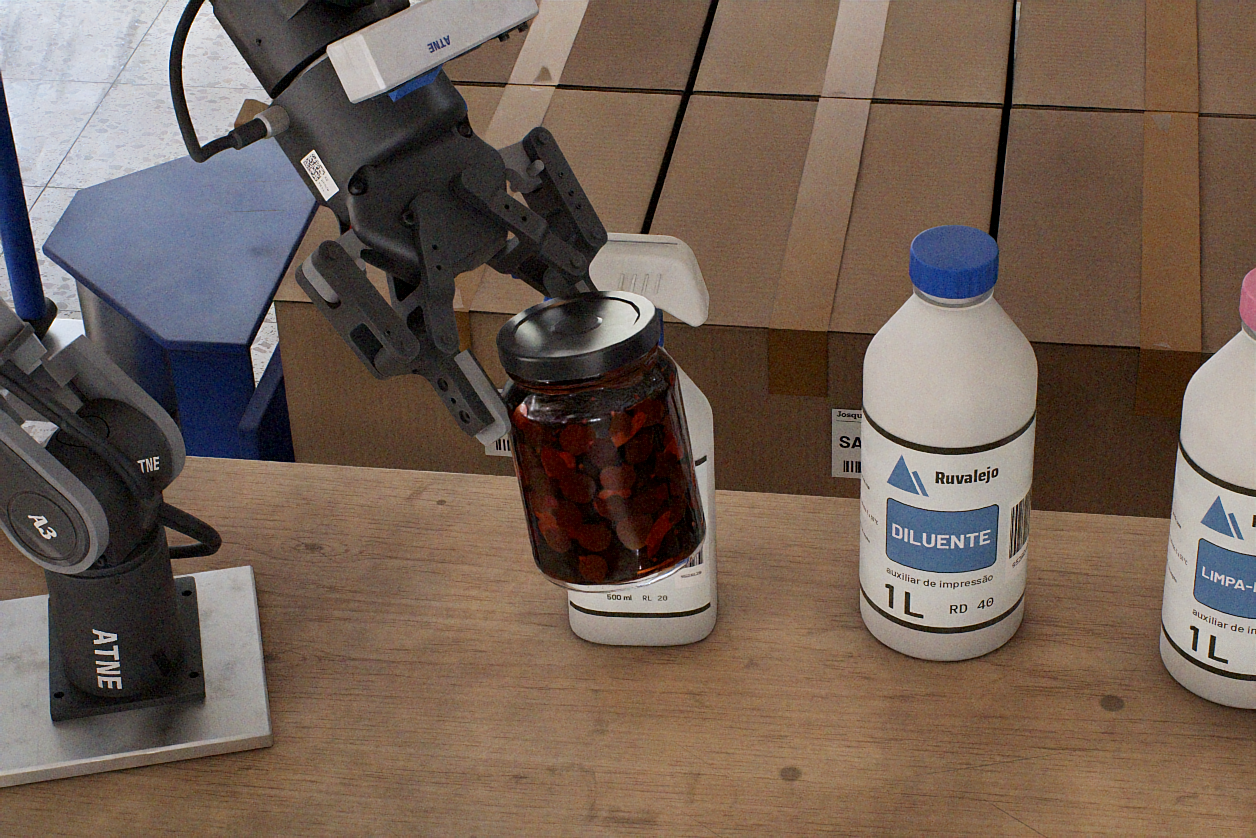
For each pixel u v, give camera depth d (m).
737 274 2.267
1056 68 2.543
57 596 1.378
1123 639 1.436
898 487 1.369
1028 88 2.512
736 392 2.240
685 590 1.422
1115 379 2.174
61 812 1.358
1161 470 2.217
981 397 1.330
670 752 1.377
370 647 1.455
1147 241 2.283
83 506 1.315
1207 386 1.315
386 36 1.050
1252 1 2.641
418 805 1.353
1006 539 1.388
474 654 1.447
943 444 1.342
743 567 1.499
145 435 1.359
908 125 2.465
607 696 1.415
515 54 2.609
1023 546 1.408
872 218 2.333
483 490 1.567
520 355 1.085
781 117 2.487
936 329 1.331
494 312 2.234
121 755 1.376
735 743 1.381
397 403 2.303
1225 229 2.296
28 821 1.354
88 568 1.361
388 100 1.101
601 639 1.444
